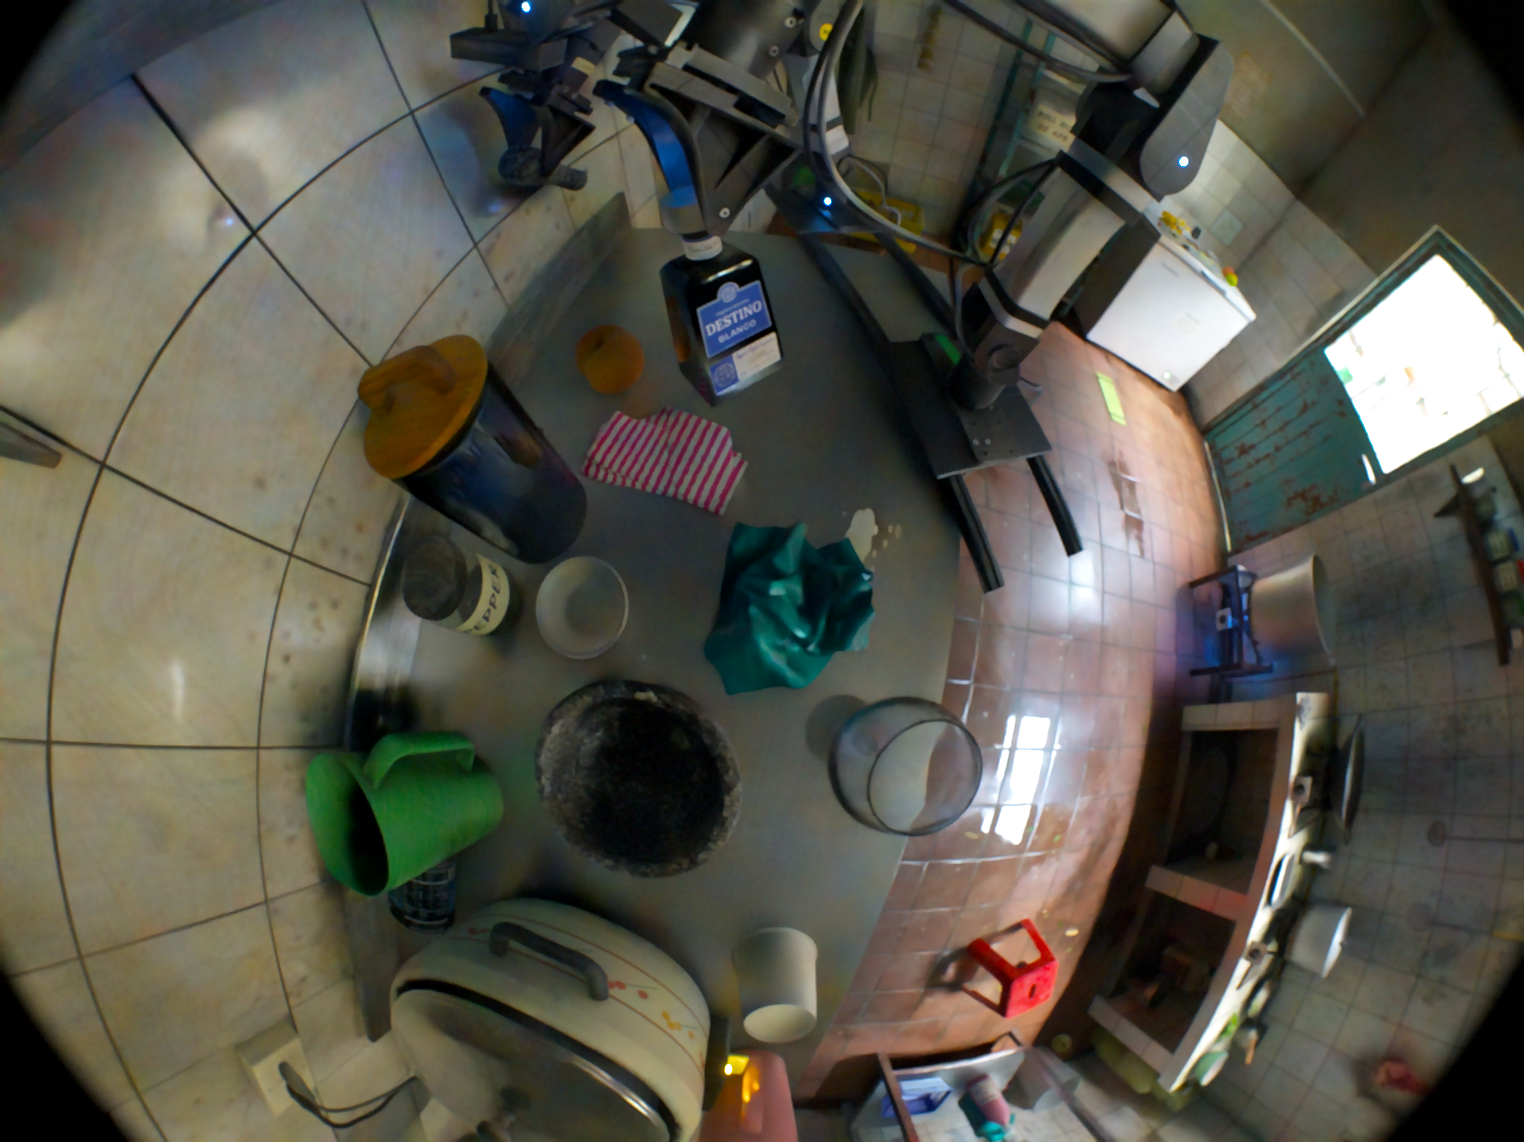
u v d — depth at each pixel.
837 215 0.580
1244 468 1.165
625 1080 0.097
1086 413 1.483
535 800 0.328
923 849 0.949
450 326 0.348
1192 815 0.783
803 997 0.187
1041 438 0.441
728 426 0.464
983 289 0.314
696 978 0.260
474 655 0.375
